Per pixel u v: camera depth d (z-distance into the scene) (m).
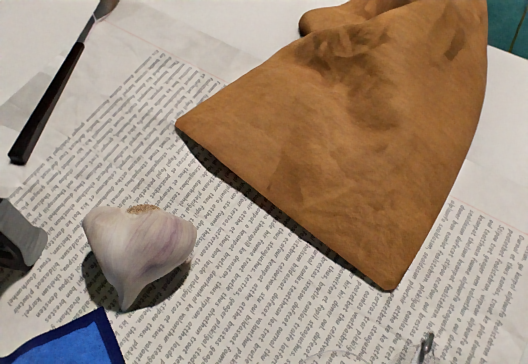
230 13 0.466
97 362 0.309
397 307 0.331
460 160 0.369
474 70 0.382
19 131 0.401
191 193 0.373
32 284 0.339
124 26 0.457
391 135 0.352
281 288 0.337
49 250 0.351
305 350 0.317
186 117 0.395
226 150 0.369
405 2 0.388
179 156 0.389
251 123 0.372
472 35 0.389
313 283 0.339
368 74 0.360
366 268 0.335
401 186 0.343
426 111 0.356
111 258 0.300
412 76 0.355
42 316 0.328
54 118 0.407
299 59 0.409
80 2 0.473
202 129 0.382
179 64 0.435
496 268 0.344
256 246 0.352
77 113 0.409
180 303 0.332
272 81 0.391
